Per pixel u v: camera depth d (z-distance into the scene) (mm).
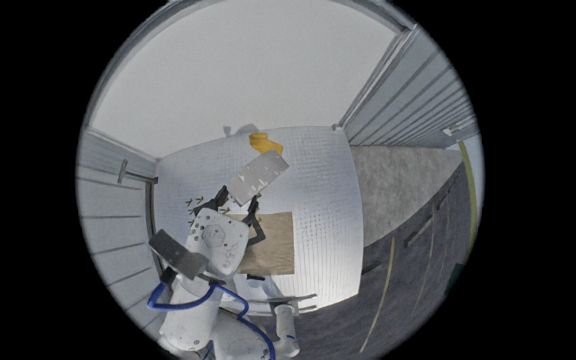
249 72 269
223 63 208
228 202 554
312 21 104
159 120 302
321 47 183
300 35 150
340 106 464
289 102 444
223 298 190
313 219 538
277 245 511
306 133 633
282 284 458
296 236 521
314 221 536
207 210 168
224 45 151
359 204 549
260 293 439
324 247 505
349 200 555
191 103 315
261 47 185
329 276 462
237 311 101
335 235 518
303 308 405
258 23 110
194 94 281
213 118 450
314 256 496
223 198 224
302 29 131
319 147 616
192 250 115
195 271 65
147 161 848
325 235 520
